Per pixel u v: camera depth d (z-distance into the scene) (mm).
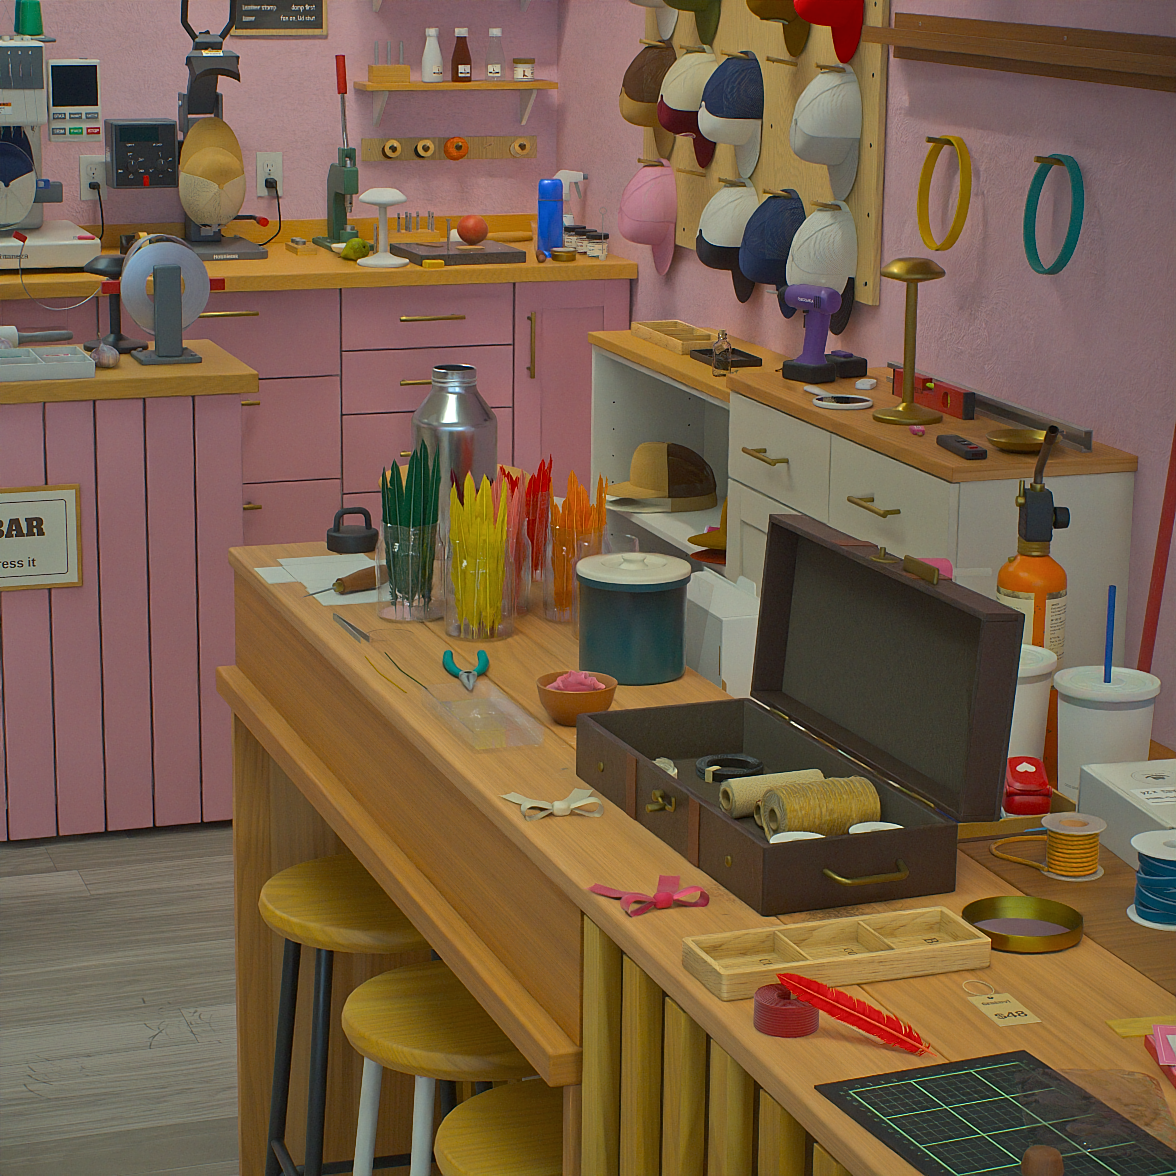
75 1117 4377
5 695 5524
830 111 5936
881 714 2669
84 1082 4507
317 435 7150
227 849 5618
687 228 6913
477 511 3333
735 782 2643
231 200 7572
